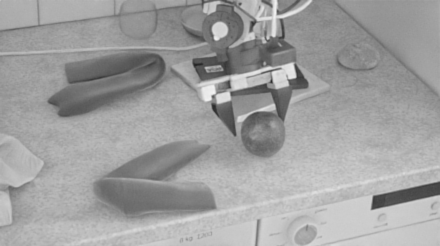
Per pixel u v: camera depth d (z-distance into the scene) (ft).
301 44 6.732
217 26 5.319
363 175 5.556
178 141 5.613
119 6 6.911
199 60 6.352
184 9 7.060
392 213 6.038
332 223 5.893
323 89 6.225
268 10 5.940
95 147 5.648
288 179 5.491
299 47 6.697
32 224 5.078
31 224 5.077
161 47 6.566
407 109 6.133
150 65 6.281
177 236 5.204
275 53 5.160
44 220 5.108
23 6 6.649
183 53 6.557
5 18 6.644
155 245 5.472
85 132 5.764
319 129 5.907
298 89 6.183
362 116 6.044
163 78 6.290
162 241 5.476
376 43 6.792
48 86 6.147
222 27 5.314
